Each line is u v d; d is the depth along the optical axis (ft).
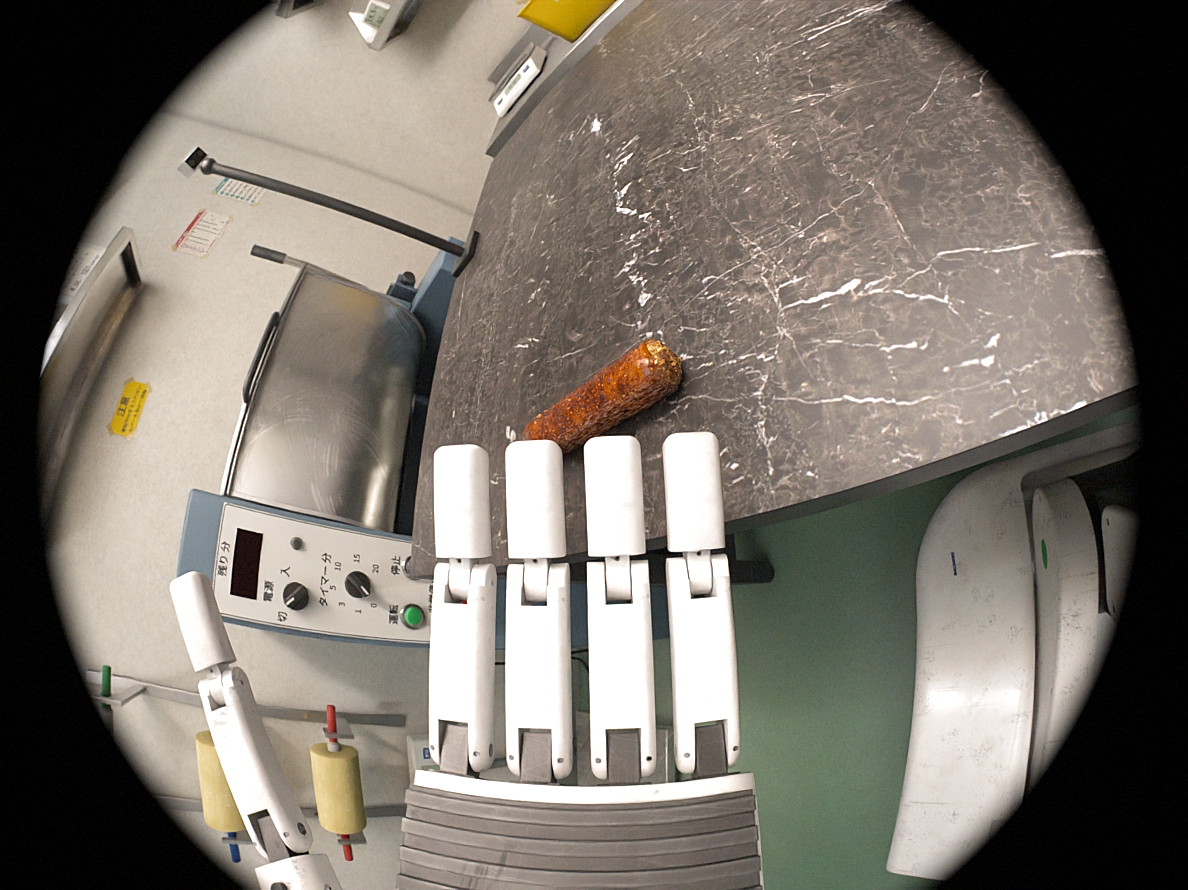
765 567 2.865
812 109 0.481
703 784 0.212
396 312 2.618
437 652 0.296
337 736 2.170
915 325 0.349
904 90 0.335
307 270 2.160
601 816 0.194
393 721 2.905
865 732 1.960
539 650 0.295
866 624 2.249
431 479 1.487
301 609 1.400
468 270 1.872
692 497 0.324
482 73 3.300
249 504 1.400
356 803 1.967
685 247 0.681
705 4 0.832
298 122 3.273
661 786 0.215
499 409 1.126
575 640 2.299
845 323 0.424
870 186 0.399
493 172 2.299
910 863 0.733
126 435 1.978
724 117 0.660
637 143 0.913
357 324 2.360
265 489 1.747
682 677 0.278
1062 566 0.564
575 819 0.193
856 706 2.091
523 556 0.326
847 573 2.473
